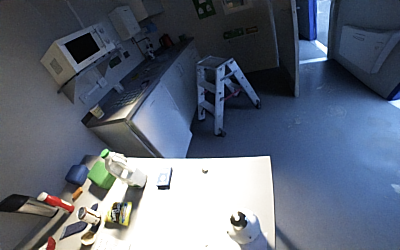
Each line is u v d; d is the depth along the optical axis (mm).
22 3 746
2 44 660
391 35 954
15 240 624
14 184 638
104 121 1016
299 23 3010
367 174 800
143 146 1154
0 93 635
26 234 652
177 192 572
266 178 485
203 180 574
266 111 1716
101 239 483
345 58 1636
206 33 2253
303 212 838
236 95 2105
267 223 376
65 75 839
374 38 1072
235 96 2109
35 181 716
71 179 778
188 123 1807
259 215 403
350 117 1171
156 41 2346
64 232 556
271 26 1949
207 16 2052
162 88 1372
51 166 825
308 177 1001
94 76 1285
